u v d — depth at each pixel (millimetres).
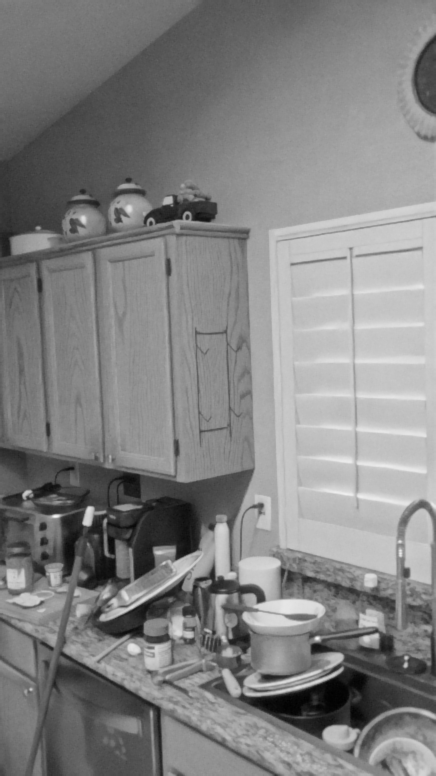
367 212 2091
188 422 2308
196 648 2194
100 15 2499
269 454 2455
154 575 2459
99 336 2588
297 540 2345
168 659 2047
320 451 2264
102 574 2770
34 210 3447
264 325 2423
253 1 2340
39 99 3021
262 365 2445
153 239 2321
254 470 2514
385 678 2019
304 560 2298
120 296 2455
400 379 2023
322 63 2162
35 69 2782
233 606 2105
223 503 2645
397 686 1979
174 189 2698
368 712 2059
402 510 2048
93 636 2311
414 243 1949
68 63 2776
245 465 2477
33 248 2985
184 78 2608
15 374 3043
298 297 2285
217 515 2577
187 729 1861
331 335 2180
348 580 2176
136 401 2438
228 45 2436
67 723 2307
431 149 1929
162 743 1980
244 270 2444
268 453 2458
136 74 2805
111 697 2104
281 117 2295
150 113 2763
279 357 2335
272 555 2399
